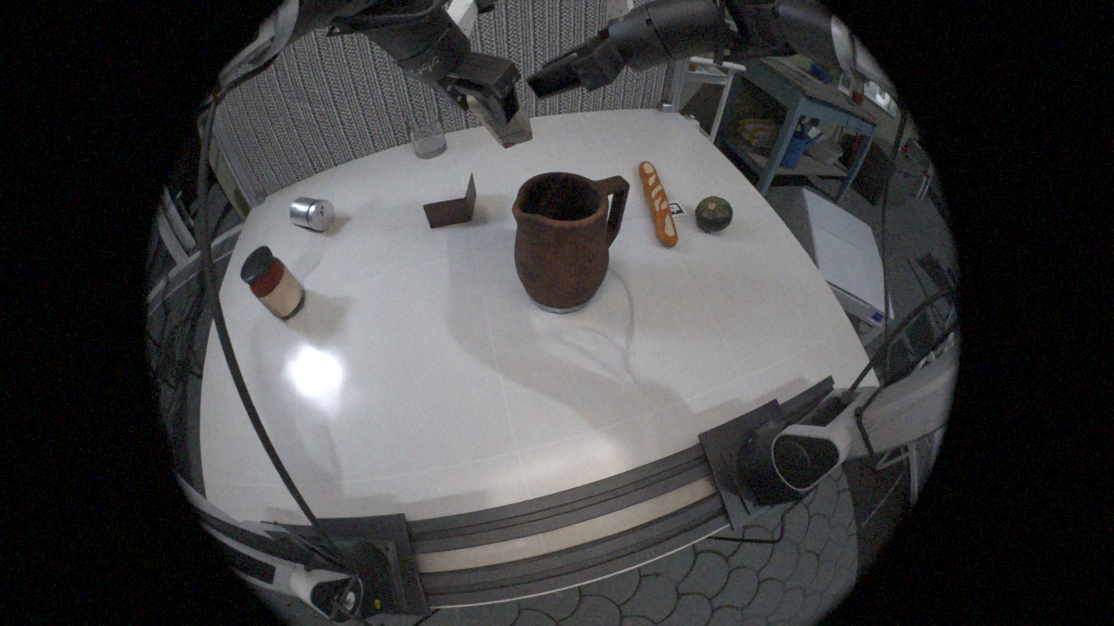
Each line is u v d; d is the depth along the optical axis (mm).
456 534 317
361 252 576
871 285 914
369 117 675
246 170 609
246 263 407
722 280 538
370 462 385
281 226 634
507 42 624
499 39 612
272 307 451
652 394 439
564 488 377
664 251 570
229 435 375
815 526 874
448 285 533
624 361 464
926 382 106
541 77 268
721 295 522
